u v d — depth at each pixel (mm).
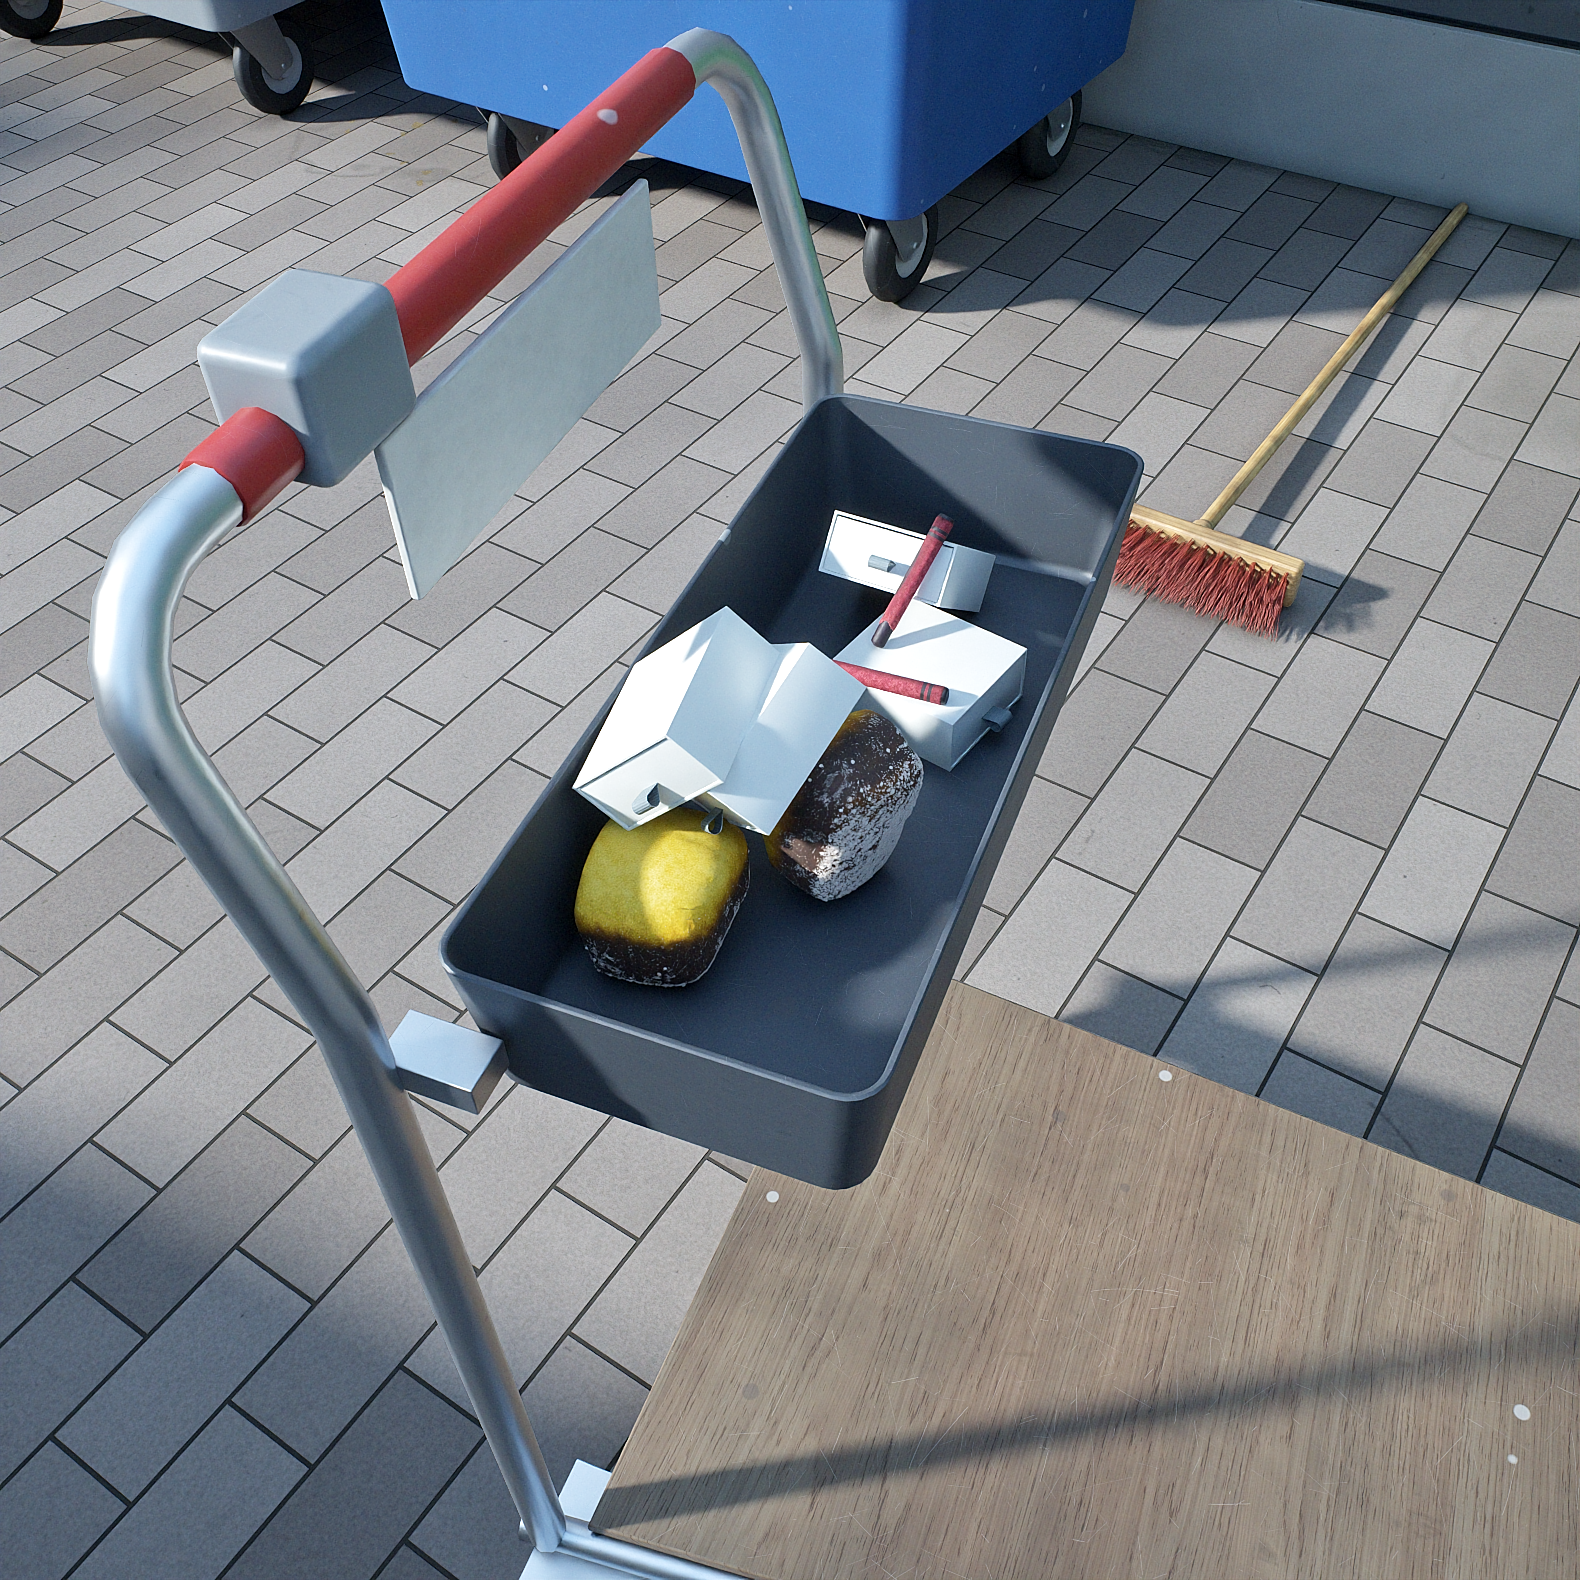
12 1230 1490
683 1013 787
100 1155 1545
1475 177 2793
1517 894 1731
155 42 3566
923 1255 1242
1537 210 2768
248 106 3304
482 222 708
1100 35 2658
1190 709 1950
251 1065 1614
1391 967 1666
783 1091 652
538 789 1881
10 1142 1557
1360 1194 1270
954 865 851
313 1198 1506
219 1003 1671
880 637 914
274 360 587
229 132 3215
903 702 888
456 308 686
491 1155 1534
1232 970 1668
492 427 731
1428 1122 1534
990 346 2560
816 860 795
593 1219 1483
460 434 706
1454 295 2638
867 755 781
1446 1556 1077
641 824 781
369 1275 1449
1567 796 1832
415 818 1853
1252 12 2833
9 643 2095
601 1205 1493
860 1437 1144
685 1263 1449
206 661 2060
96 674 553
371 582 2168
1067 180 2971
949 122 2325
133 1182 1523
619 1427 1345
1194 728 1926
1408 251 2747
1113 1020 1627
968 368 2515
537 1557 1127
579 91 2540
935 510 1033
